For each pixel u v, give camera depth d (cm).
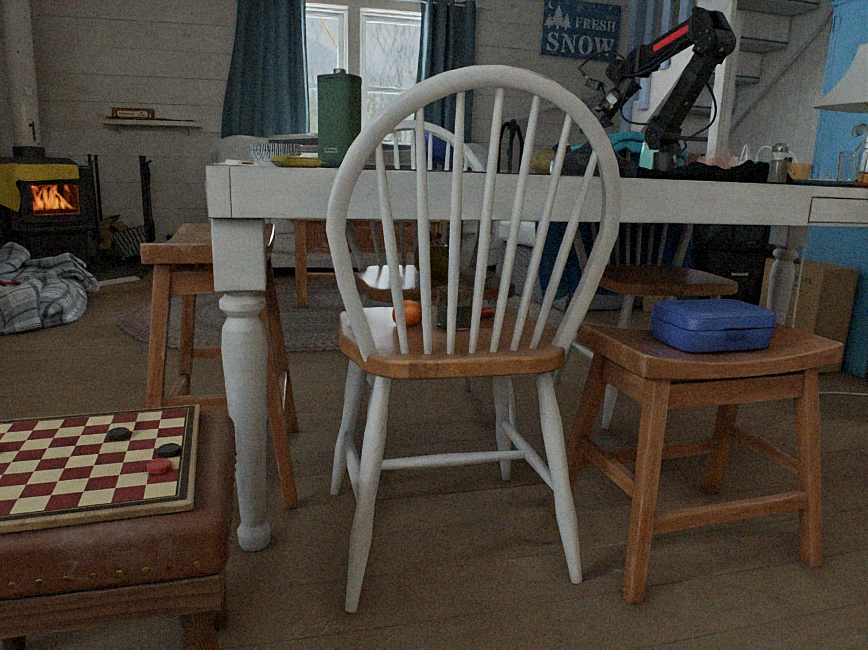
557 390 222.2
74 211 420.2
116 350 251.8
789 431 191.3
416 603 110.5
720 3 376.6
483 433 184.0
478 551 126.5
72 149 463.9
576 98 91.5
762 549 129.3
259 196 104.0
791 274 219.0
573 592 114.7
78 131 462.0
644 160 182.6
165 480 74.1
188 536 68.8
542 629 105.0
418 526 134.8
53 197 437.0
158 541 67.9
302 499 144.1
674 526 113.2
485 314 131.7
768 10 403.8
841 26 249.3
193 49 467.8
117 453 80.4
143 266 441.8
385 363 102.3
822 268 260.8
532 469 162.4
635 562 110.8
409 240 338.0
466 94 513.9
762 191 127.5
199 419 95.2
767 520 140.4
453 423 190.6
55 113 455.3
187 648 75.3
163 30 459.7
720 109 381.7
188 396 132.1
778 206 129.3
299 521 135.1
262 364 115.1
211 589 72.3
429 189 110.7
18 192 376.6
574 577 117.0
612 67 178.3
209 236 151.4
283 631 102.5
